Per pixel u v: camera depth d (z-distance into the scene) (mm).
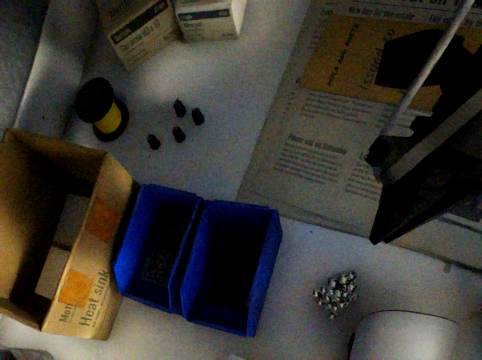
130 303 515
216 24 481
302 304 433
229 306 458
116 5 494
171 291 422
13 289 533
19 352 497
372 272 409
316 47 451
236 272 446
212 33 496
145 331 502
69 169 501
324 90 442
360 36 433
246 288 447
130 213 463
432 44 224
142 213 456
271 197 453
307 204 437
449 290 381
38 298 566
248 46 488
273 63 474
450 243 381
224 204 398
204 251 440
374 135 418
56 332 417
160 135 524
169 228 484
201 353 471
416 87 205
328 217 428
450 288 381
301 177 442
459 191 255
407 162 201
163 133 522
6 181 463
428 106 400
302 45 460
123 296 518
